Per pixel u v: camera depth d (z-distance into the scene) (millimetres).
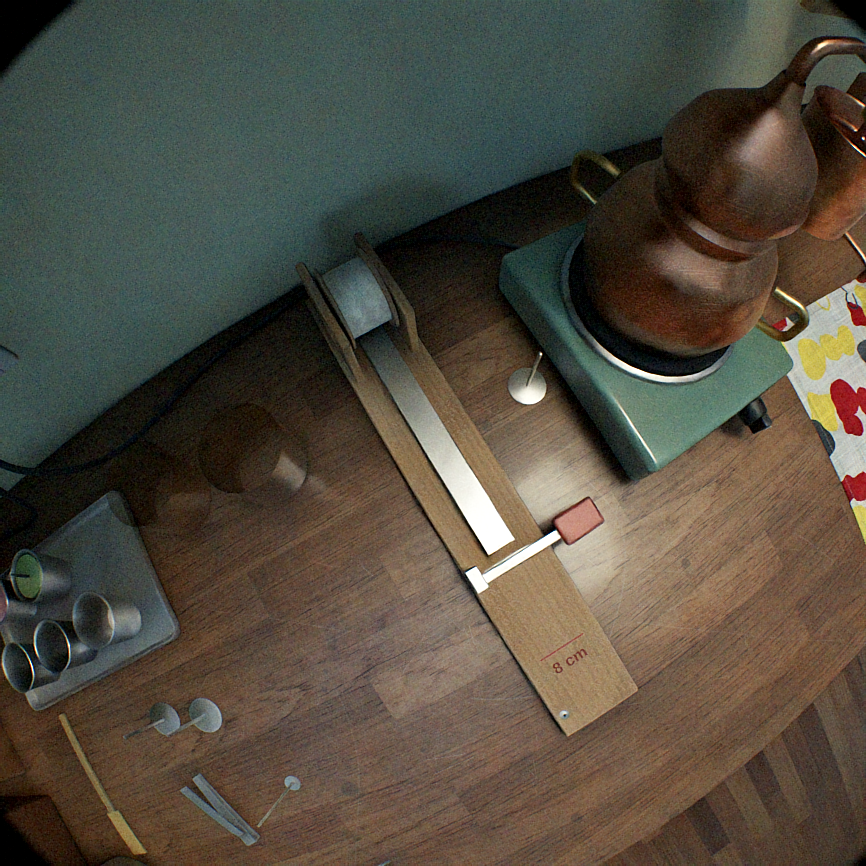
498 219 489
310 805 357
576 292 387
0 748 325
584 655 380
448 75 319
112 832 333
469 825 355
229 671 386
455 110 360
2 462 270
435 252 479
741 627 395
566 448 434
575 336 391
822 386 450
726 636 394
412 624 399
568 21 304
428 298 466
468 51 303
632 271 304
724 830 1078
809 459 432
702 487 426
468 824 355
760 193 208
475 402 443
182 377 448
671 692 383
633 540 415
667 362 374
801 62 150
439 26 269
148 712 372
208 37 195
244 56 222
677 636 395
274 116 279
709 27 353
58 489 421
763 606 399
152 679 381
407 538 416
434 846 349
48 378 349
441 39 281
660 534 416
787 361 390
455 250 479
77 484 423
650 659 391
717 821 1088
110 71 175
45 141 184
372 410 426
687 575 408
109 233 278
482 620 400
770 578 405
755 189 208
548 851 347
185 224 320
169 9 163
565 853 346
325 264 467
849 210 313
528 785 365
